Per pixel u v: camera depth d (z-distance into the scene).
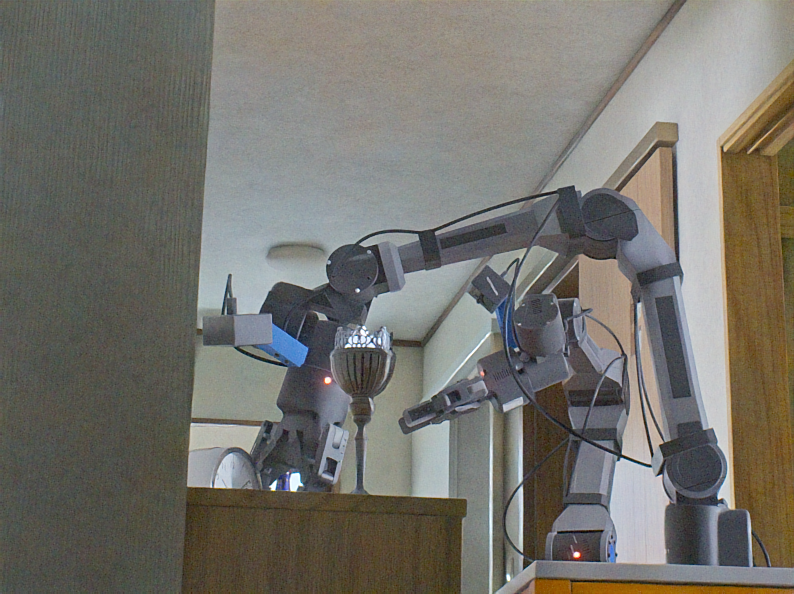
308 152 6.300
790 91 4.328
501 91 5.783
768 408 4.495
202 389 8.310
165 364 1.260
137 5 1.343
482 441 7.627
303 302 2.150
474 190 6.633
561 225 2.154
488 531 7.509
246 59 5.578
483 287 2.554
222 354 8.378
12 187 1.283
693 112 4.963
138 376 1.254
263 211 6.876
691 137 4.963
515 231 2.174
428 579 1.699
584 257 5.736
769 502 4.418
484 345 7.077
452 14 5.265
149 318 1.269
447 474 7.529
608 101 5.768
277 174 6.505
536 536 6.204
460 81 5.713
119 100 1.317
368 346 1.805
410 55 5.535
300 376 2.113
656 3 5.181
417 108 5.922
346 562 1.692
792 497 4.432
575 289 6.257
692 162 4.938
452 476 7.512
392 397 8.443
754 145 4.661
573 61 5.561
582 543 2.631
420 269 2.195
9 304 1.256
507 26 5.335
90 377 1.249
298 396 2.104
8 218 1.275
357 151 6.285
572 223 2.152
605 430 2.810
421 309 8.060
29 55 1.316
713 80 4.823
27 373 1.243
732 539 2.040
